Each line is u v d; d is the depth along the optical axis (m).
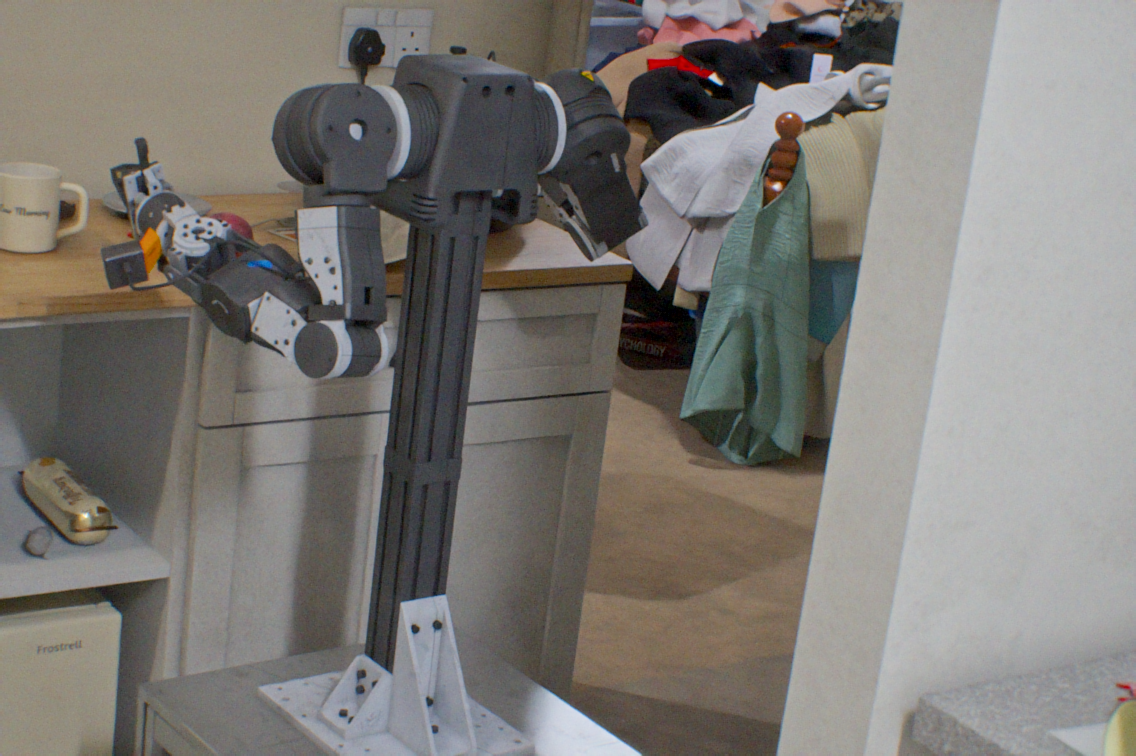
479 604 3.078
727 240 5.013
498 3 3.296
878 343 1.757
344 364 2.248
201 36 3.050
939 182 1.688
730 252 5.002
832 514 1.817
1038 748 1.719
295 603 2.907
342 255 2.238
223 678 2.641
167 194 2.434
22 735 2.815
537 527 3.091
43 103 2.955
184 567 2.810
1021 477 1.802
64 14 2.931
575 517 3.112
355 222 2.252
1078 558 1.877
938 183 1.689
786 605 4.294
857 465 1.788
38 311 2.562
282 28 3.114
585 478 3.099
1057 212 1.726
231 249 2.406
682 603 4.245
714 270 5.046
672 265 5.363
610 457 4.996
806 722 1.863
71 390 3.025
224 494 2.784
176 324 2.732
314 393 2.810
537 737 2.591
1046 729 1.754
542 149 2.385
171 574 2.802
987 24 1.633
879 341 1.756
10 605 2.820
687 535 4.590
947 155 1.678
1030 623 1.869
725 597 4.298
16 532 2.837
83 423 2.999
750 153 5.039
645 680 3.897
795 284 4.956
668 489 4.840
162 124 3.061
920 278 1.713
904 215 1.722
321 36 3.152
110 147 3.029
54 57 2.943
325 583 2.923
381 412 2.883
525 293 2.941
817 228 4.946
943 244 1.689
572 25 3.357
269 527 2.847
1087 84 1.699
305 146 2.238
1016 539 1.824
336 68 3.182
